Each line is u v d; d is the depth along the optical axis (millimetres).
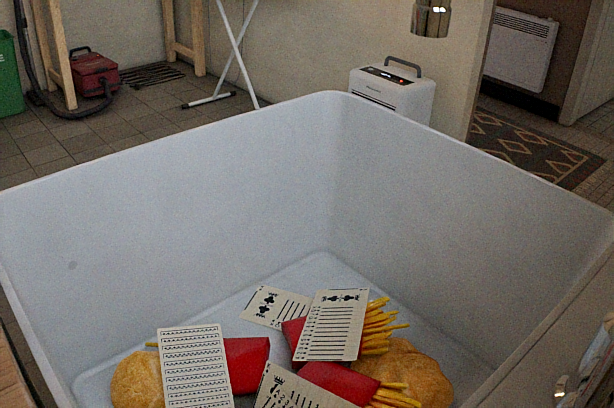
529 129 2813
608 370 212
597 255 536
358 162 805
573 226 555
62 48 2658
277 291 849
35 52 3011
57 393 313
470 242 681
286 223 849
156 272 705
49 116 2785
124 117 2776
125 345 719
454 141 652
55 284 602
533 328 638
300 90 2746
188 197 690
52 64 3123
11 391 255
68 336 645
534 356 351
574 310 392
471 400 320
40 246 569
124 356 719
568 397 253
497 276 661
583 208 539
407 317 807
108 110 2860
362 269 878
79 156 2379
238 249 797
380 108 735
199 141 665
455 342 756
